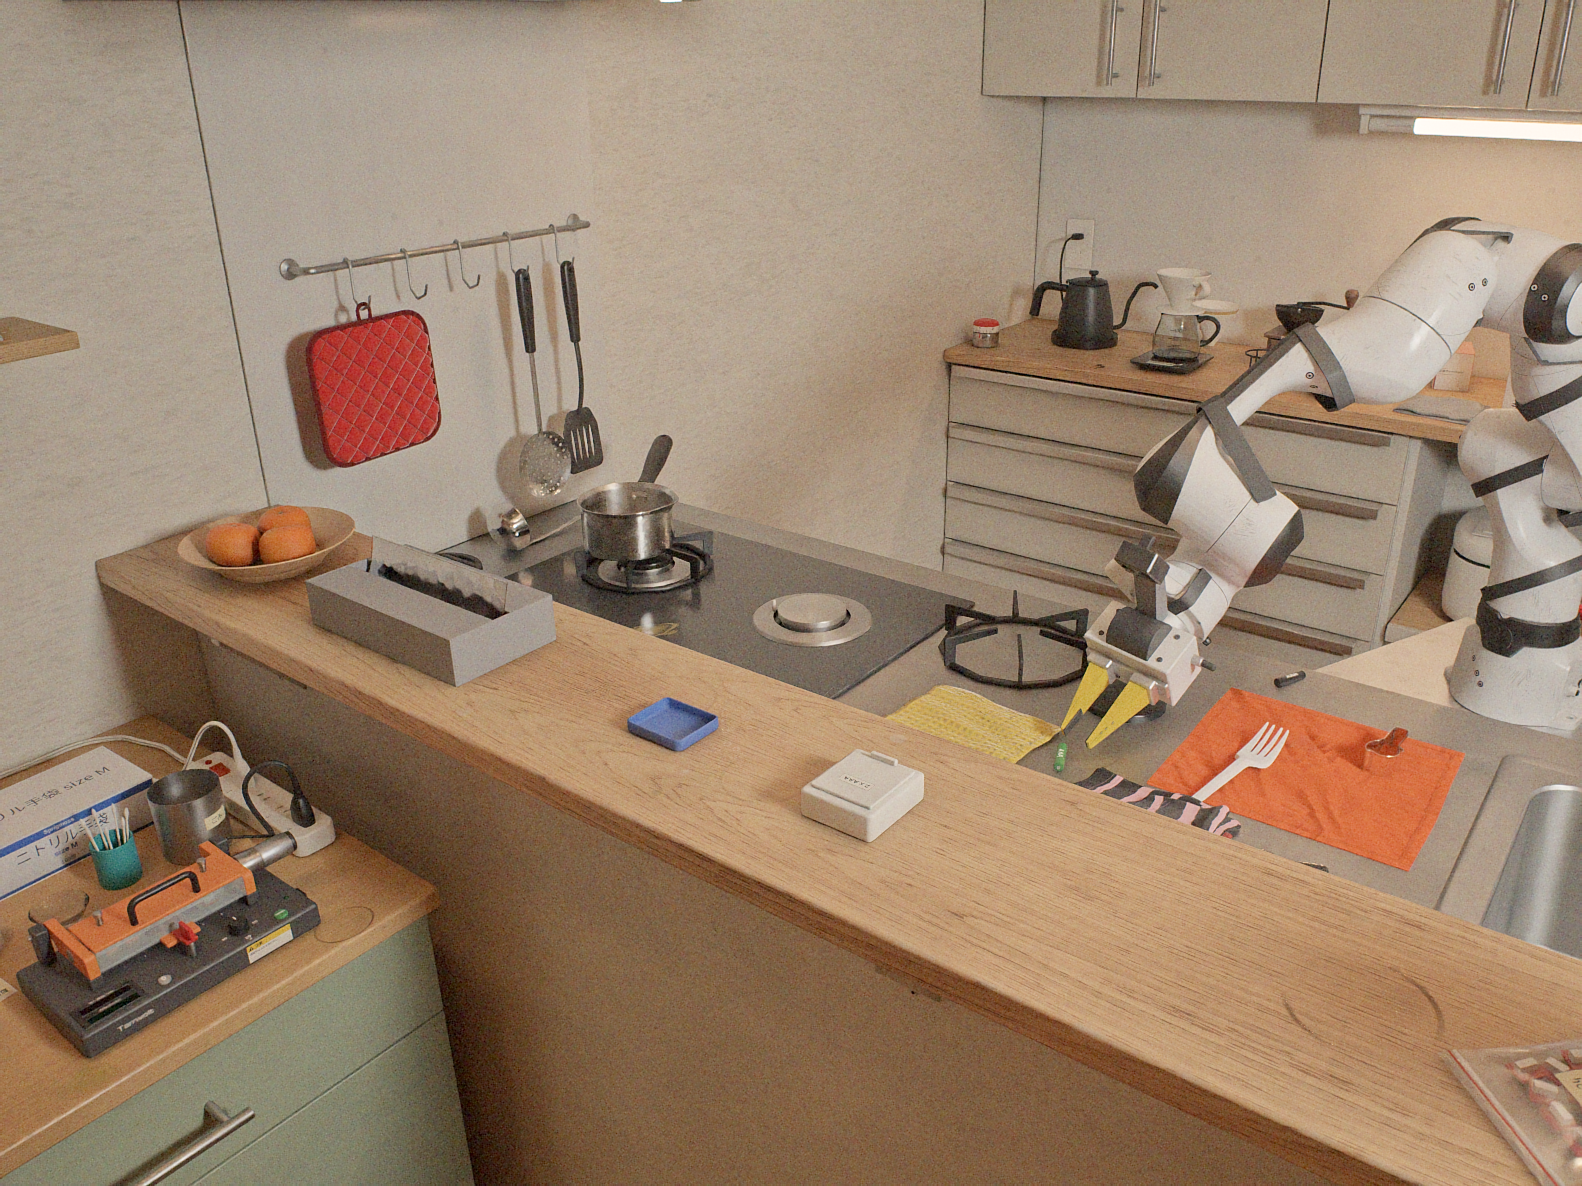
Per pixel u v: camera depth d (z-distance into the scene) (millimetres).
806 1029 1092
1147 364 2716
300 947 1168
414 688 1175
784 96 2288
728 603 1691
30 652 1455
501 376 1913
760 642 1580
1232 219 2867
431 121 1706
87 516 1471
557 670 1204
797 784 1013
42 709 1482
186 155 1461
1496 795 1235
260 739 1601
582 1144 1424
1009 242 3085
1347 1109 692
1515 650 1573
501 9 1751
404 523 1834
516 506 2000
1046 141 3081
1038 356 2867
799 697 1147
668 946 1181
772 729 1094
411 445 1728
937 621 1628
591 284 2014
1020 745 1336
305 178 1580
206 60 1444
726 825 961
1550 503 1513
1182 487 1297
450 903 1425
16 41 1289
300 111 1553
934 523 3120
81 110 1357
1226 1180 856
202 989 1102
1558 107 2148
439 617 1201
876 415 2791
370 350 1639
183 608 1370
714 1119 1233
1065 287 2945
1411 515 2506
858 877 899
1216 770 1295
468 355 1853
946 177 2787
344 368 1614
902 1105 1046
